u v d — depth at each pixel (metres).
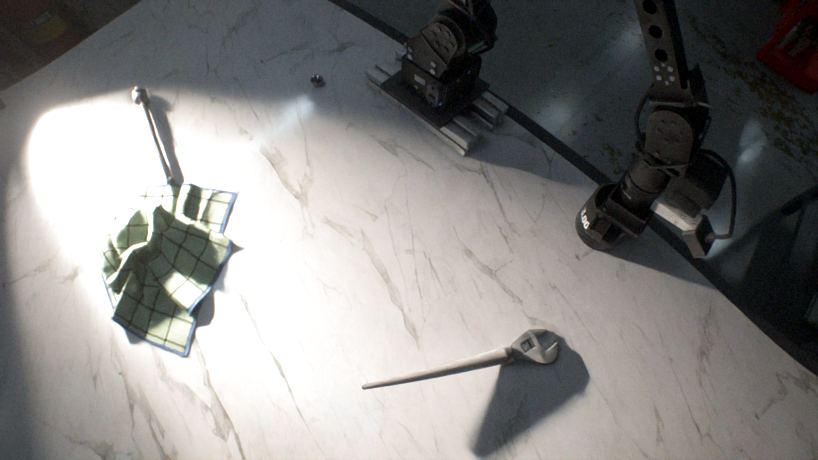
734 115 1.937
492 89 1.897
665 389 0.555
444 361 0.576
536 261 0.643
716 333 0.591
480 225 0.666
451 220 0.668
